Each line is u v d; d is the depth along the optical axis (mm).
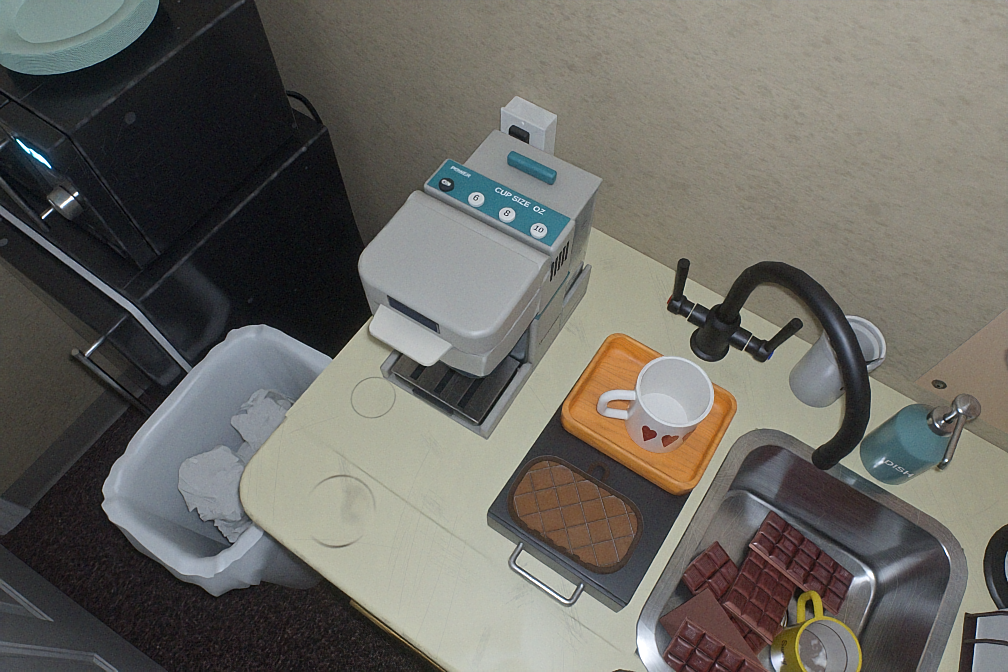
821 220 757
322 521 810
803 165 716
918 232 693
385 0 901
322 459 846
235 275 1106
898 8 541
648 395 803
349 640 1478
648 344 925
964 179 619
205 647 1467
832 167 696
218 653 1462
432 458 848
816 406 876
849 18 572
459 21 852
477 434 853
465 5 825
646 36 709
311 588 1529
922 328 787
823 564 916
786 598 878
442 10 854
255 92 967
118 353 1019
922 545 825
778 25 615
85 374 1564
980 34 519
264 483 831
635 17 699
